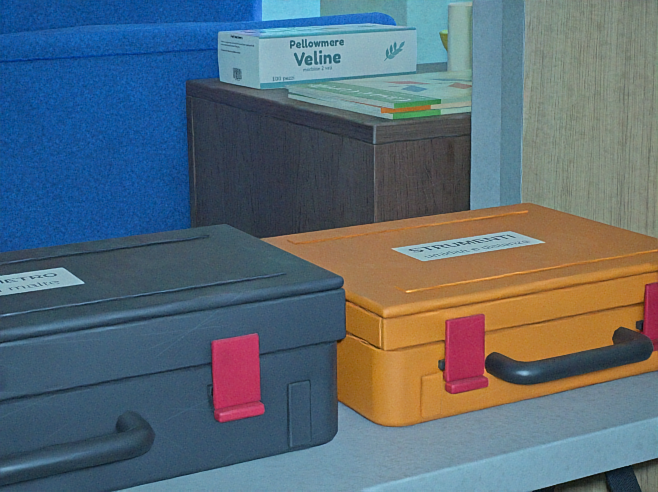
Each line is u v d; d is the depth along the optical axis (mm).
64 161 1588
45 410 717
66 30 1577
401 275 891
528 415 862
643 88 1091
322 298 790
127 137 1621
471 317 835
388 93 1328
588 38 1145
